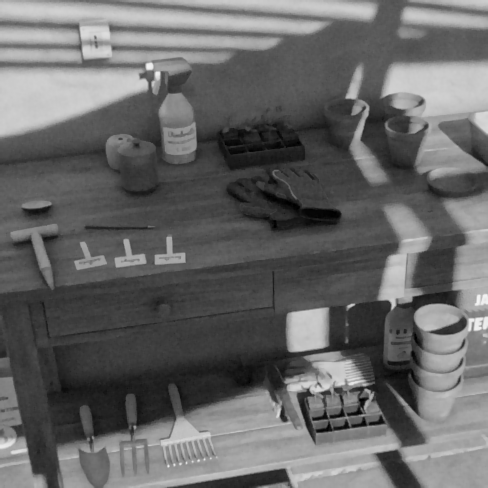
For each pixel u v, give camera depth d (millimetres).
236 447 2456
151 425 2536
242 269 1968
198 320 2057
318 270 2051
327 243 2009
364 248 2001
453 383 2444
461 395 2604
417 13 2400
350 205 2145
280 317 2812
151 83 2358
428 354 2376
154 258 1978
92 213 2147
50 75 2299
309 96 2461
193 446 2453
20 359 2011
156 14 2271
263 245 2009
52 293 1908
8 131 2351
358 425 2505
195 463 2412
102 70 2317
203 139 2463
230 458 2423
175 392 2608
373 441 2461
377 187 2214
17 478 2619
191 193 2214
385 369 2707
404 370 2701
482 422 2510
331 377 2644
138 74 2340
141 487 2355
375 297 2120
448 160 2321
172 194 2213
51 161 2377
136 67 2330
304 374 2661
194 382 2682
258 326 2813
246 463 2407
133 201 2189
